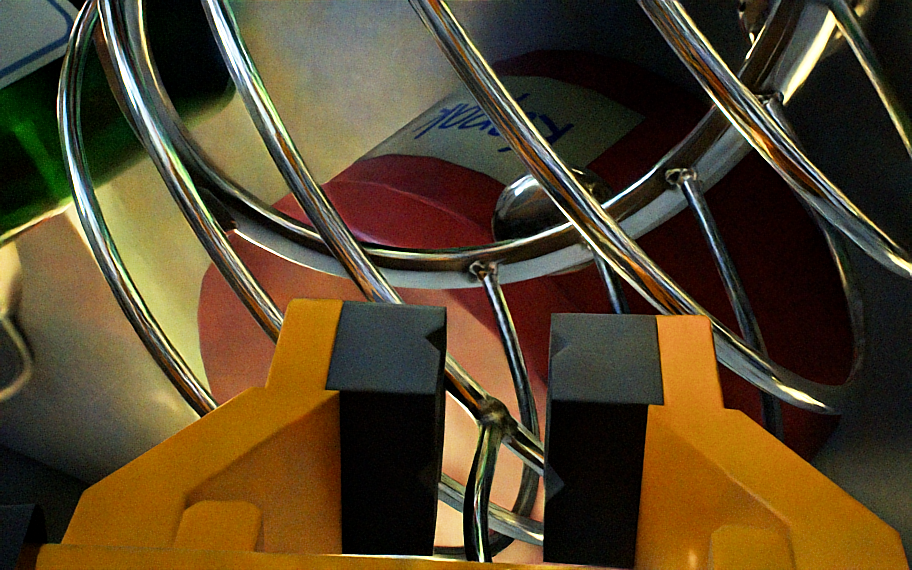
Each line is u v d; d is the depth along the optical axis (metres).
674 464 0.135
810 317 0.368
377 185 0.350
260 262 0.363
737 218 0.359
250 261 0.366
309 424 0.135
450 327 0.329
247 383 0.397
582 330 0.147
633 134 0.363
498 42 0.410
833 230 0.235
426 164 0.357
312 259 0.269
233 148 0.515
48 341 0.683
